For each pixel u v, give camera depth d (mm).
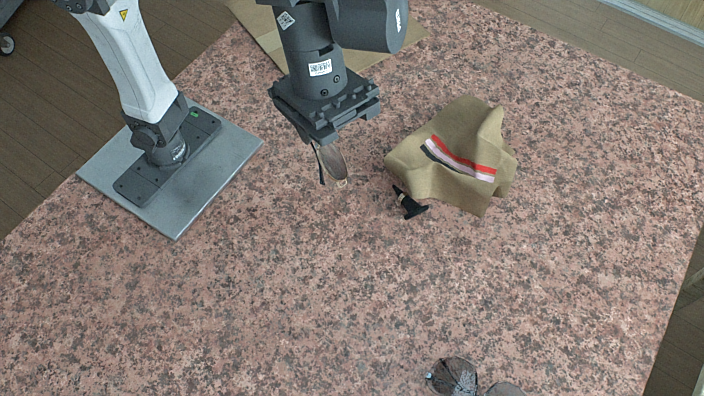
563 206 849
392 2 435
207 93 957
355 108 542
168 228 808
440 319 755
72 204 841
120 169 860
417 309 762
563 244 815
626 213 843
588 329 750
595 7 2188
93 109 1894
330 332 745
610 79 984
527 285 782
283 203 846
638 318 758
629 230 828
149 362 721
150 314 754
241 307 761
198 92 958
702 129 929
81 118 1874
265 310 759
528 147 905
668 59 2047
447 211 842
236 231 821
